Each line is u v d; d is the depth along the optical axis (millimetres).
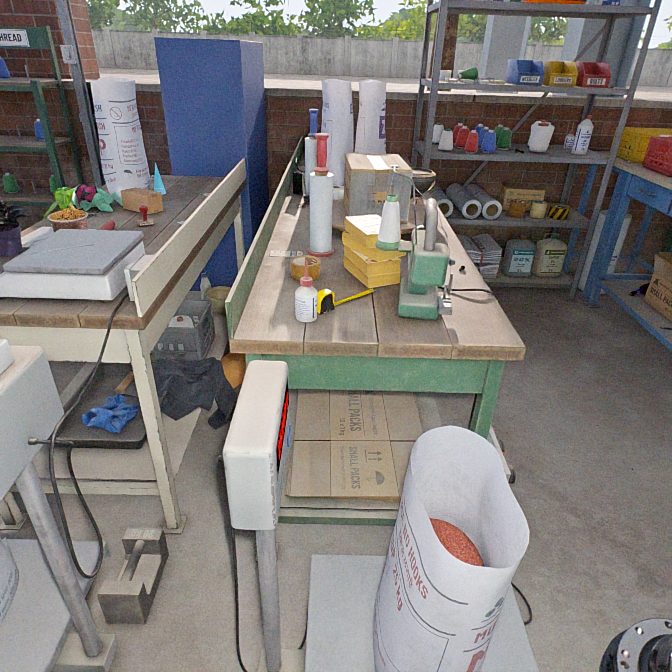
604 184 3039
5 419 867
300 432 1830
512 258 3396
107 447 1757
